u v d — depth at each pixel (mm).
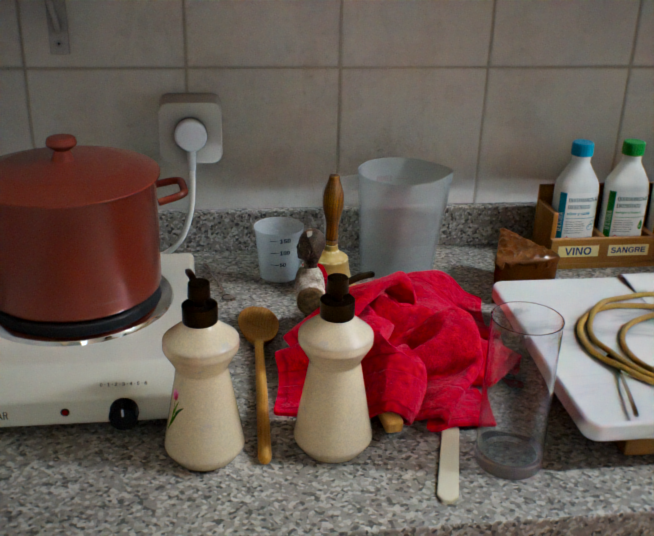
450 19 1161
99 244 852
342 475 798
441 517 750
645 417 796
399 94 1196
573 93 1226
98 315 881
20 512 743
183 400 772
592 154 1177
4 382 828
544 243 1222
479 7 1159
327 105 1190
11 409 822
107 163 897
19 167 879
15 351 860
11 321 889
